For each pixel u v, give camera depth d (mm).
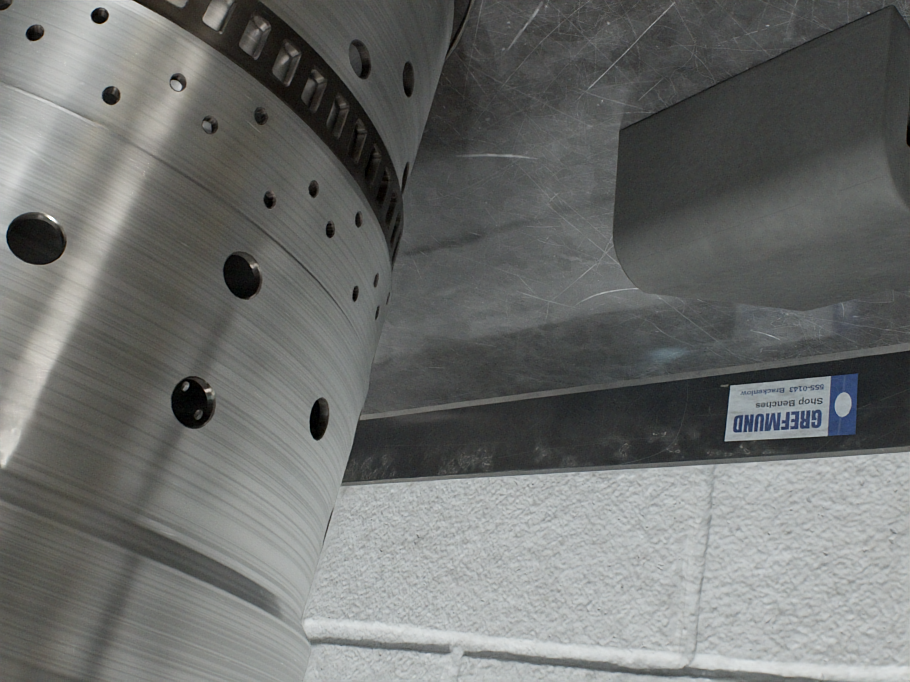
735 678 578
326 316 266
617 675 628
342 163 282
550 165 514
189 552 213
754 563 604
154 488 208
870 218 359
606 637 648
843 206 359
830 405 612
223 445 226
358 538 864
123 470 203
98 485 198
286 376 248
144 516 205
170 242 222
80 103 218
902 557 545
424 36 347
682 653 610
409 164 356
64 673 179
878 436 580
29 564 178
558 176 521
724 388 672
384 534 845
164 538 208
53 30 221
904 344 596
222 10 257
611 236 562
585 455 724
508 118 487
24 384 192
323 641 830
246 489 232
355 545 862
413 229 602
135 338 210
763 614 583
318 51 282
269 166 250
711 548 629
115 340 207
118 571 192
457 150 520
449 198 563
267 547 242
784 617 574
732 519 630
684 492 664
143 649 194
